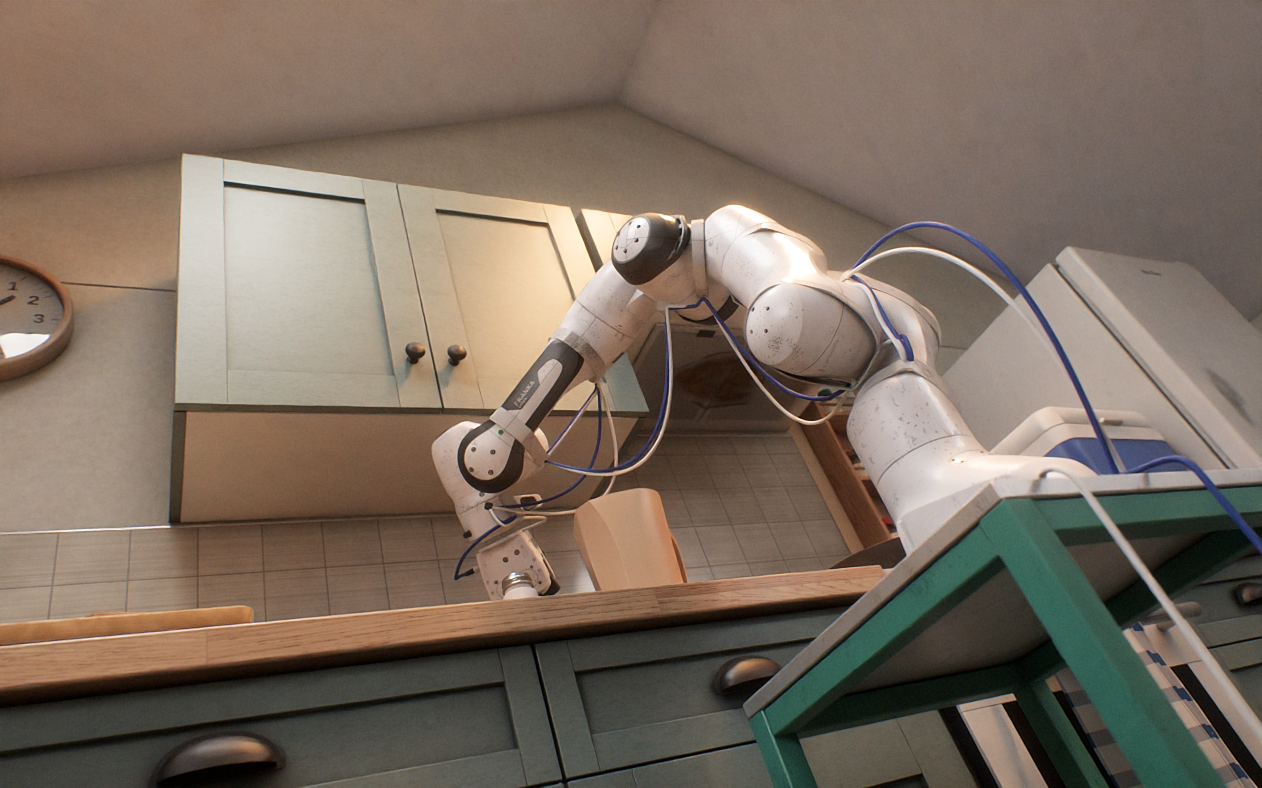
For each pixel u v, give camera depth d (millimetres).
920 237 3373
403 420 1439
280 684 786
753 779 902
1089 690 516
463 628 867
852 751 972
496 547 1352
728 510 1981
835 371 947
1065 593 532
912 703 874
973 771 1047
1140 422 1839
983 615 781
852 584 1115
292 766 751
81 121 1855
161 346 1700
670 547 1156
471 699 852
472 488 1345
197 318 1375
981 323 3100
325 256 1592
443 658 861
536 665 904
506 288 1729
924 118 3057
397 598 1525
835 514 2124
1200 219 3172
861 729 996
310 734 774
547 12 2583
